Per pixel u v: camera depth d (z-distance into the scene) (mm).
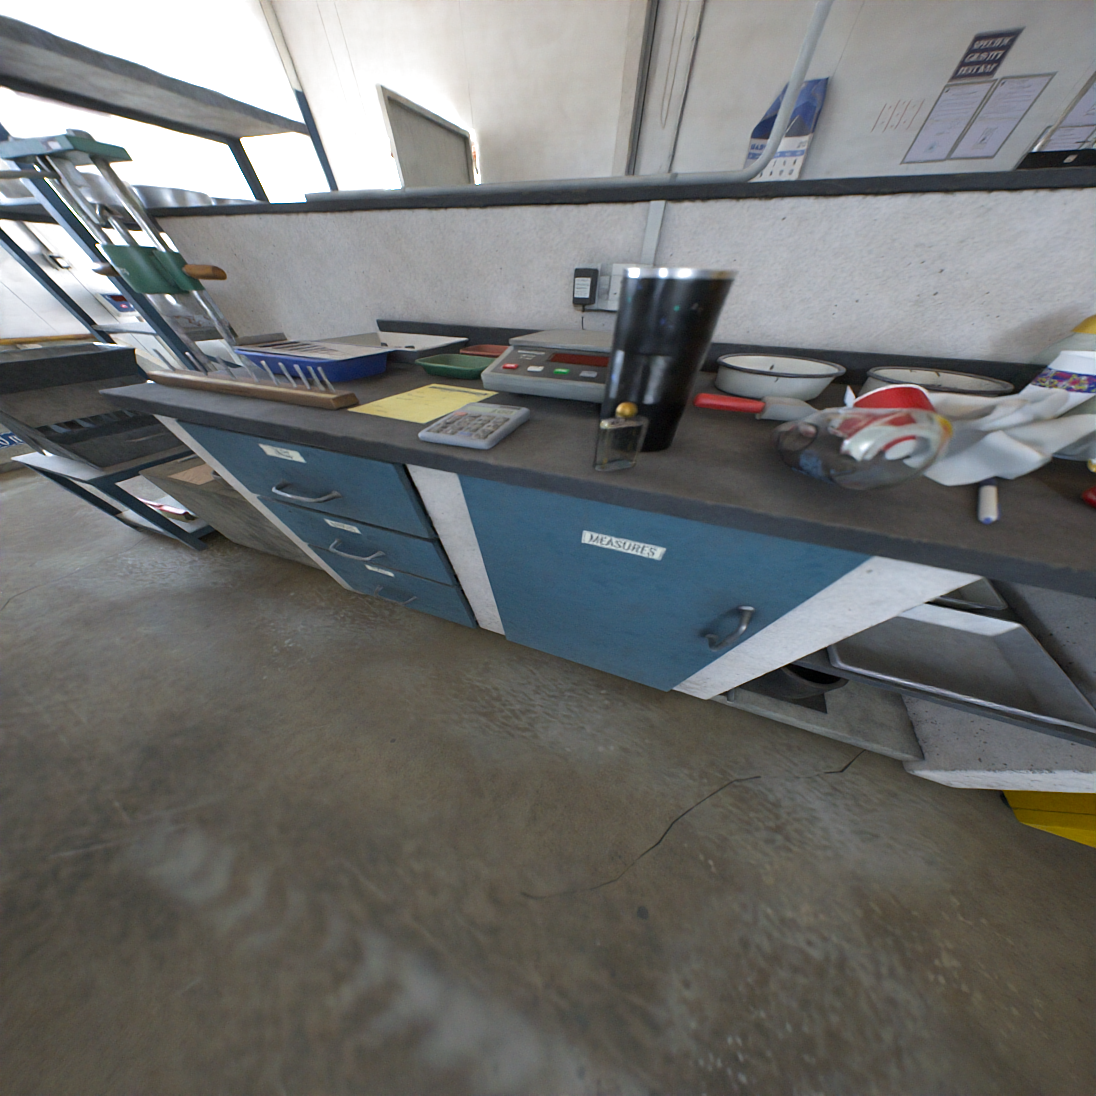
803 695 824
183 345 1101
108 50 1920
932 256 543
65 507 1588
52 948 564
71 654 990
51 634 1042
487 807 725
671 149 2286
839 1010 531
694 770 788
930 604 660
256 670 962
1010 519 305
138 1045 495
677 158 2320
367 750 807
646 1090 476
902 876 653
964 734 706
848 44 1815
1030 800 684
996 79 1759
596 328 793
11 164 763
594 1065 490
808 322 658
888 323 622
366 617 1118
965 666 600
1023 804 691
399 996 533
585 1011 526
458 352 876
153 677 940
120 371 1101
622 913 608
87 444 1039
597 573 513
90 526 1477
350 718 864
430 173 2419
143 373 1321
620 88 2170
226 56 2293
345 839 680
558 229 672
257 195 1418
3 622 1073
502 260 747
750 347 706
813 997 541
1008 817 730
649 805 734
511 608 760
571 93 2251
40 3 1717
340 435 432
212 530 1374
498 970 555
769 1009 531
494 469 384
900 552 293
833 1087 480
